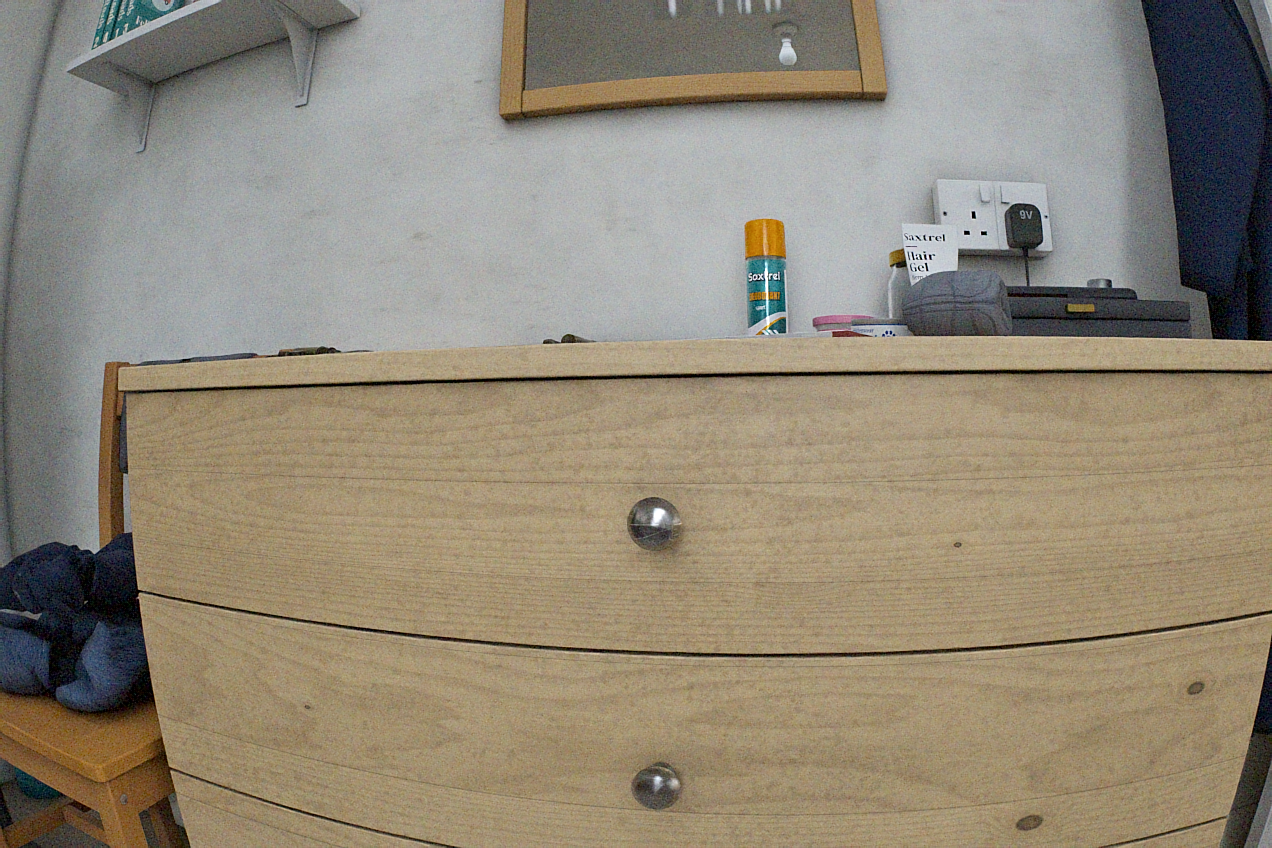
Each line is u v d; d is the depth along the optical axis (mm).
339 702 568
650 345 514
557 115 988
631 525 492
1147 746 449
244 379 575
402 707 557
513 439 538
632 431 523
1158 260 838
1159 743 446
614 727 525
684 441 517
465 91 1013
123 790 561
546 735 535
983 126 884
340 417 565
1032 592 472
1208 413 444
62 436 1174
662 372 513
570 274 984
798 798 501
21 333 1207
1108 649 459
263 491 579
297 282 1061
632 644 523
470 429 544
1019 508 474
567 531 531
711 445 513
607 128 975
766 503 507
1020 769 470
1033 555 472
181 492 598
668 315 961
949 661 482
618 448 525
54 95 1206
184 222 1109
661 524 487
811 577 501
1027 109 871
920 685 486
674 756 517
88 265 1160
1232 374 440
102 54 969
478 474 543
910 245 758
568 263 984
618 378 570
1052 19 859
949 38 889
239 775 592
